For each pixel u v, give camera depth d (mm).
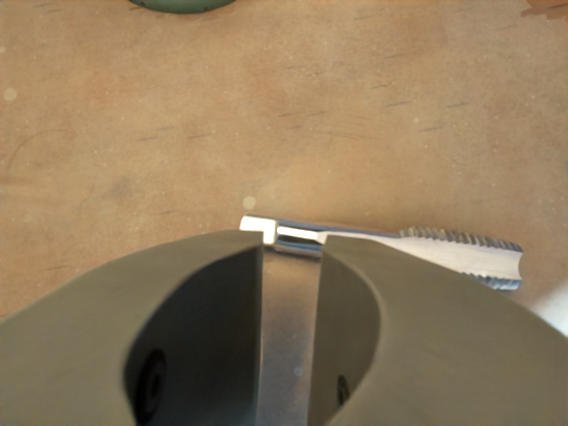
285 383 171
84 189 193
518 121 180
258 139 189
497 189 176
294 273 178
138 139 194
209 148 191
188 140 192
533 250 171
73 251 188
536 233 172
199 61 198
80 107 200
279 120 190
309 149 186
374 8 194
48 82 203
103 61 203
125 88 199
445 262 152
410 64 188
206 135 192
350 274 58
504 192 175
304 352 172
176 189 189
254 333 80
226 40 199
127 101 198
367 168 182
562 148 176
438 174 179
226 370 69
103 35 205
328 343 70
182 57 199
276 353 173
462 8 190
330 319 69
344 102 188
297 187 184
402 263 63
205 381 60
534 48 184
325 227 160
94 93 200
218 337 63
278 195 184
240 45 197
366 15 194
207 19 201
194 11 201
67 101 201
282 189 184
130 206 189
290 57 194
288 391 170
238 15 200
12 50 208
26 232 192
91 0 209
